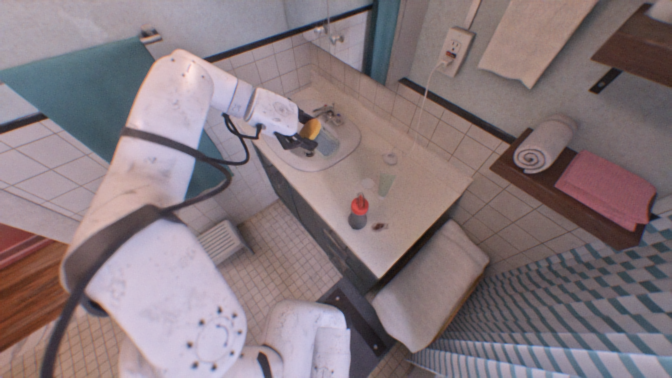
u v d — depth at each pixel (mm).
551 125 512
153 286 193
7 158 699
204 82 325
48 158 762
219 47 896
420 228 826
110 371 1219
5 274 1487
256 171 1481
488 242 972
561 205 493
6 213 775
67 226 929
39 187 794
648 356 310
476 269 950
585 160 519
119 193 249
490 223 904
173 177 292
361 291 1271
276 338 352
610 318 400
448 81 717
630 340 354
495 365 530
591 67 470
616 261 504
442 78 726
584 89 496
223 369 218
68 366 1227
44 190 809
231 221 1639
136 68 710
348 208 868
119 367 253
